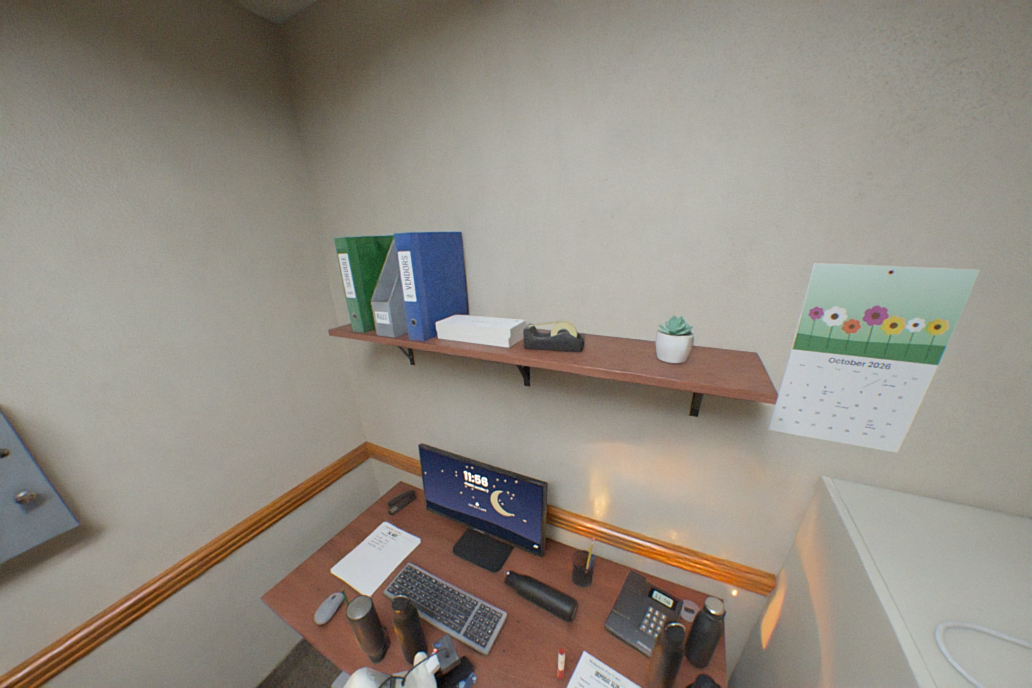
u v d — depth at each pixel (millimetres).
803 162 643
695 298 829
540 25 761
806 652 713
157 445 988
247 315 1175
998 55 477
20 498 683
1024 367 588
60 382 789
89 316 821
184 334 1016
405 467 1642
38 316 742
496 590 1154
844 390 743
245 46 1023
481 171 962
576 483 1213
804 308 727
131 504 944
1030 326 566
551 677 901
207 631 1165
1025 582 522
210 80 962
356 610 859
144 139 859
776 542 948
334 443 1587
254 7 987
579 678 895
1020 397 604
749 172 690
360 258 1016
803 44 580
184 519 1072
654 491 1078
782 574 933
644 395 981
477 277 1096
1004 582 526
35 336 742
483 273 1081
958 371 638
